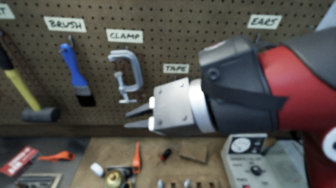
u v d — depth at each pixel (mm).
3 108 568
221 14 372
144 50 429
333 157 125
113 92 530
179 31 397
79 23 377
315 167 171
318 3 361
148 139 750
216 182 580
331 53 104
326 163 157
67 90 518
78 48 420
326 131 118
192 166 653
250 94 123
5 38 397
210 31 399
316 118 113
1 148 681
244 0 353
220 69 136
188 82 177
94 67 462
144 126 205
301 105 113
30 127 683
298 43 122
